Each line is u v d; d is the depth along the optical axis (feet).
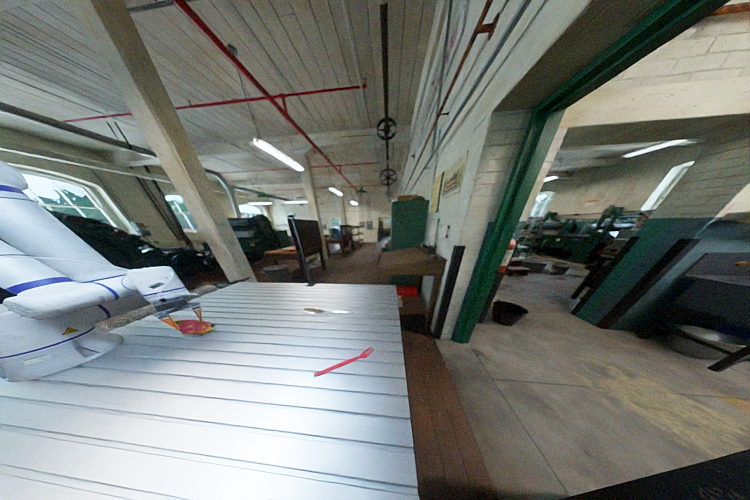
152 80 4.334
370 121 10.181
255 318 2.445
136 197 15.541
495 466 2.335
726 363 3.586
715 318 4.654
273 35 5.518
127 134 11.028
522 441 2.596
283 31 5.411
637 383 3.480
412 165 10.710
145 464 0.944
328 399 1.278
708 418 2.845
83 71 6.624
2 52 5.867
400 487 0.861
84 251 1.839
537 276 10.472
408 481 0.862
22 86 7.246
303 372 1.520
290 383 1.416
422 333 5.221
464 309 4.229
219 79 7.105
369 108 9.049
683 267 4.040
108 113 8.761
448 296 4.075
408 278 7.569
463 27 3.283
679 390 3.320
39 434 1.118
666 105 2.737
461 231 3.269
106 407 1.254
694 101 2.685
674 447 2.492
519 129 2.423
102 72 6.683
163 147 4.758
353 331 2.127
